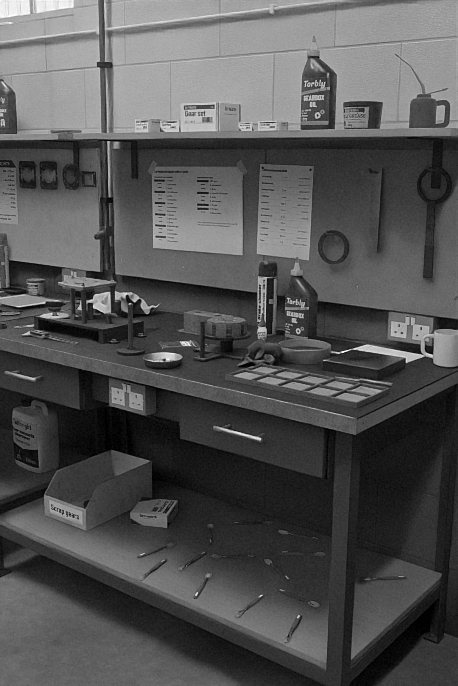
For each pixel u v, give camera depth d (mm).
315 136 2344
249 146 2767
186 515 2941
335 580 2014
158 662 2451
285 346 2452
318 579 2503
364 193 2492
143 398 2297
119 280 3264
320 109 2407
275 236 2718
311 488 2849
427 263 2381
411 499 2611
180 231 2972
